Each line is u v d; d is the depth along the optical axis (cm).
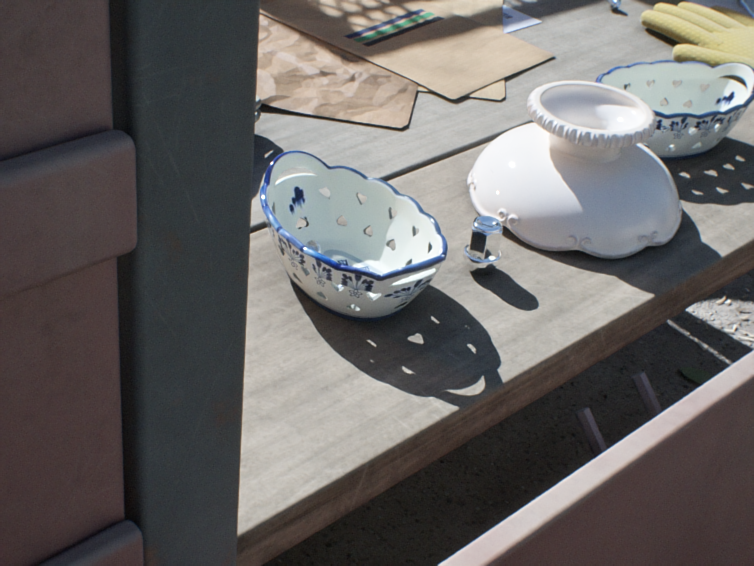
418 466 63.8
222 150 38.9
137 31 34.3
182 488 45.8
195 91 36.9
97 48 34.0
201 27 35.9
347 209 76.0
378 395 64.5
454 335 69.7
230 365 44.3
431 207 81.8
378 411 63.4
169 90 36.1
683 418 67.3
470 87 97.9
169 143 37.1
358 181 75.3
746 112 99.9
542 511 60.1
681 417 67.4
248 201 40.9
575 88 83.3
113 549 43.3
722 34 108.6
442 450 64.9
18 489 40.0
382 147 88.5
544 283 75.3
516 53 105.0
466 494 163.2
